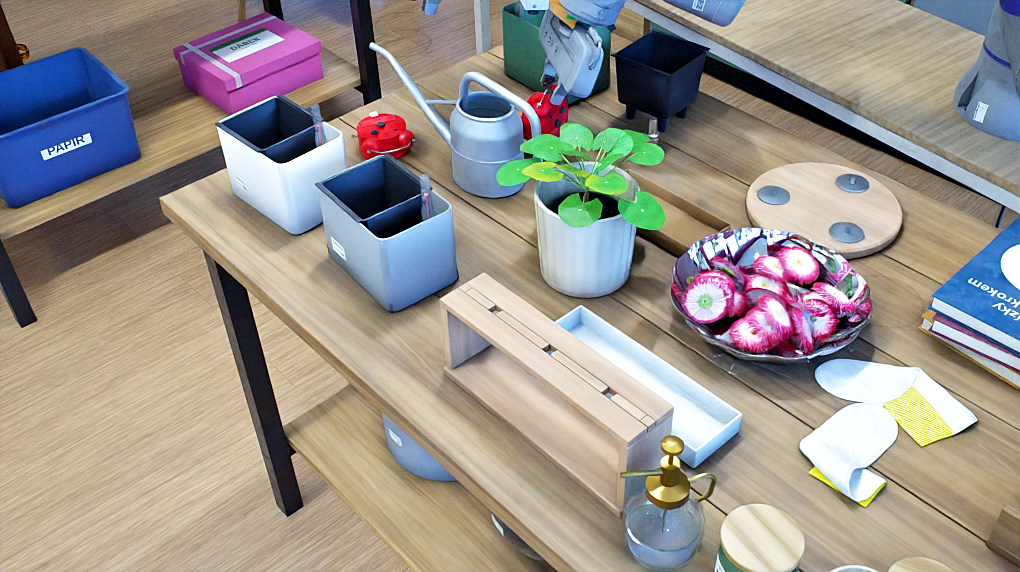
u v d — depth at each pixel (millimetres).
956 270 1380
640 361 1257
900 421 1175
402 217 1337
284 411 2246
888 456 1140
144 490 2090
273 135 1563
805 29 1900
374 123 1627
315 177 1450
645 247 1437
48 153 2424
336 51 3525
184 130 2701
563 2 1492
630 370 1248
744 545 946
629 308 1344
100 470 2134
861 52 1826
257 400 1810
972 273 1274
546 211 1286
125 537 2003
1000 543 1030
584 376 1079
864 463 1129
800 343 1223
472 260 1427
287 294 1382
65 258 2685
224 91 2707
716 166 1586
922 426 1168
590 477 1115
